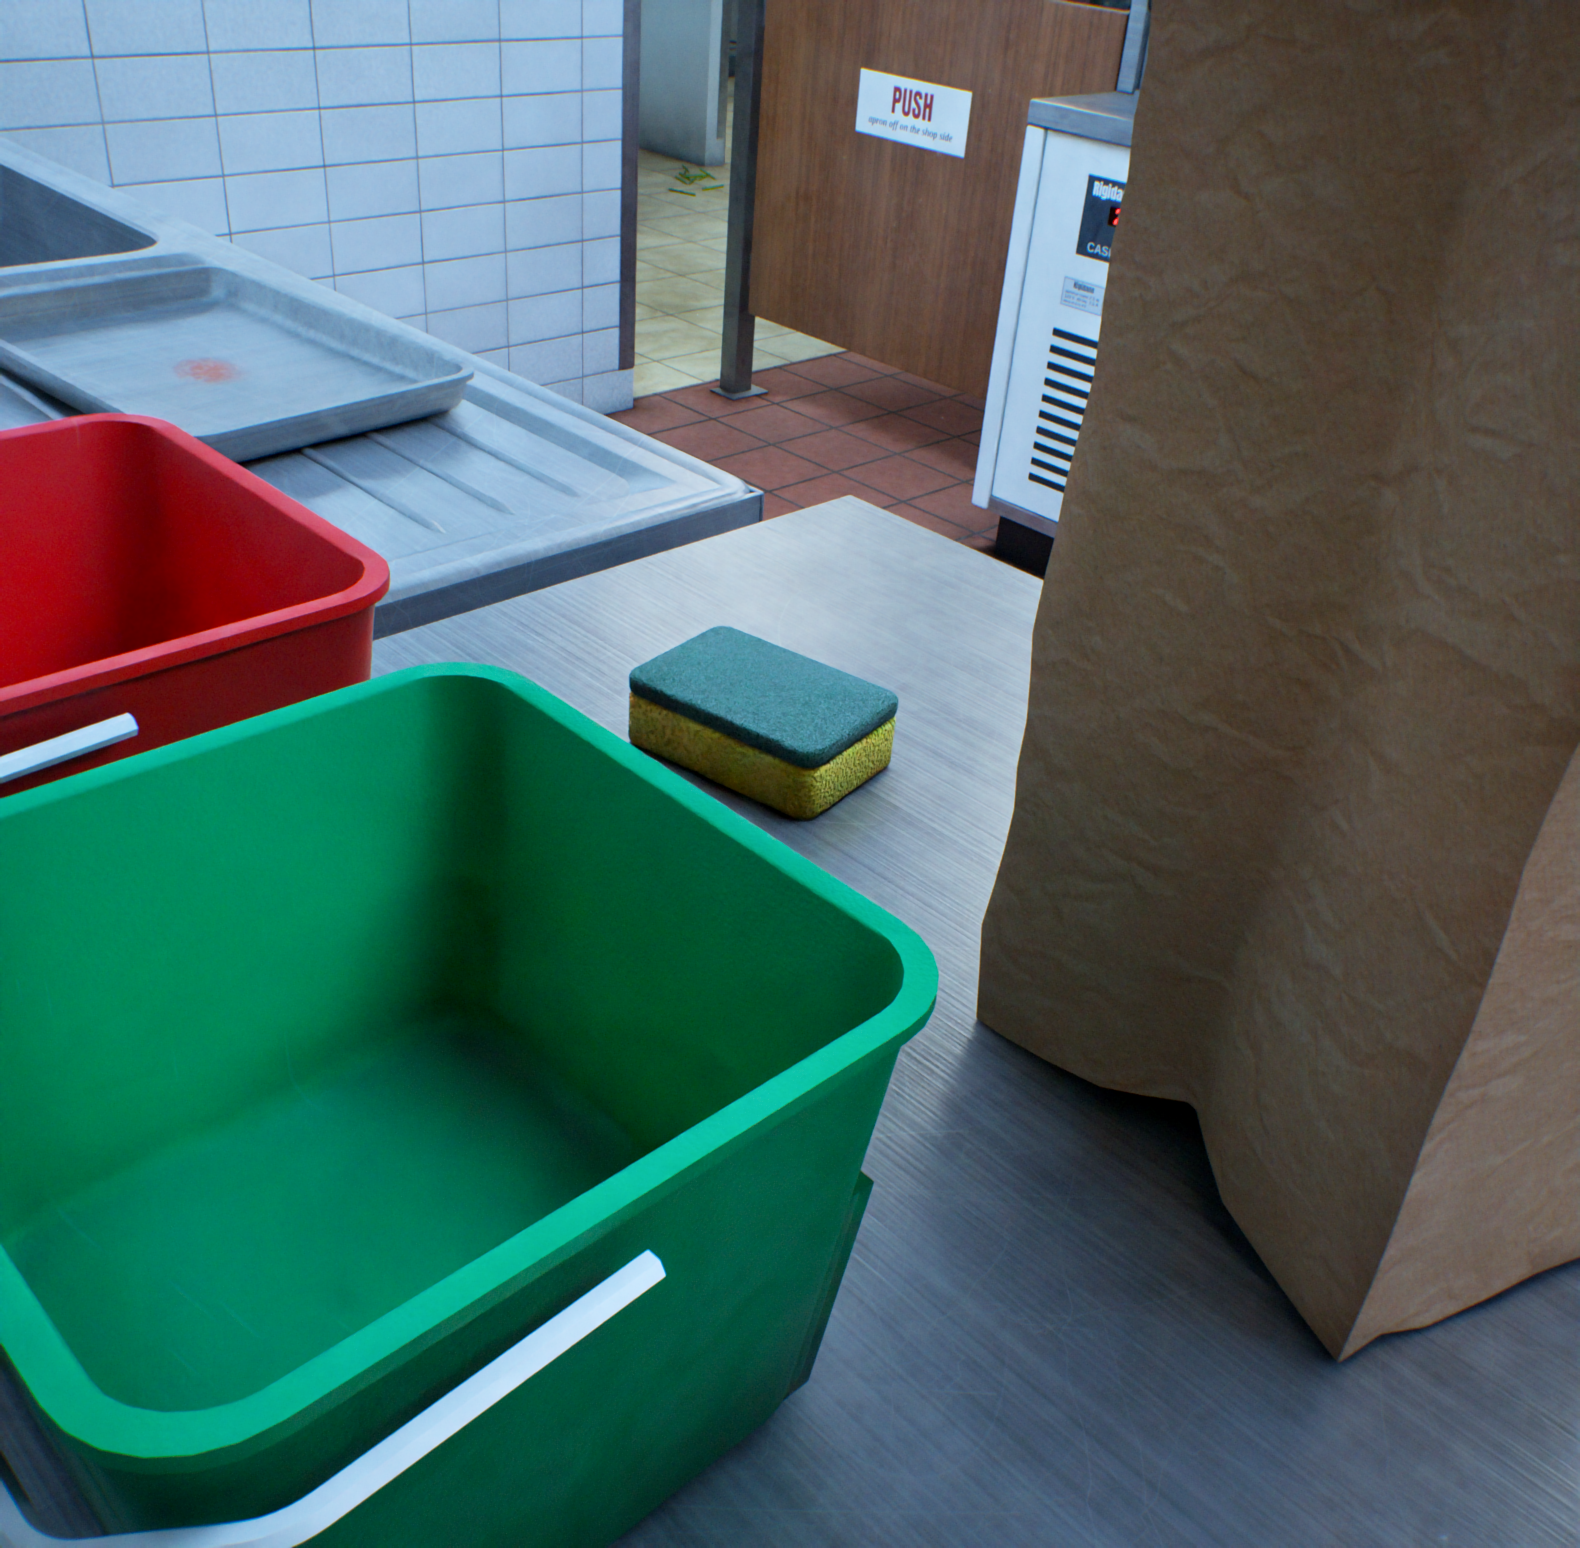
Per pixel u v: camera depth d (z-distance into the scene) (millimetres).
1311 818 381
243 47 2670
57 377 896
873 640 728
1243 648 379
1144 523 390
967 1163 449
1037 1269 418
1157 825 416
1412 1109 357
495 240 3187
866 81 3184
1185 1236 432
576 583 757
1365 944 364
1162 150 360
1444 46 308
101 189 1359
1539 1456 380
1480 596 316
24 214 1431
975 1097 473
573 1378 281
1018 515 2921
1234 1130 425
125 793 349
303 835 386
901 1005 299
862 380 3948
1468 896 329
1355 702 362
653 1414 316
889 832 592
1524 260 299
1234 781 396
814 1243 329
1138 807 419
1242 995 421
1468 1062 343
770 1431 371
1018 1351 395
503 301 3266
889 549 819
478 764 408
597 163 3277
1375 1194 370
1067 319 2697
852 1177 325
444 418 958
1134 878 432
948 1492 361
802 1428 372
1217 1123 437
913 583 785
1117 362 384
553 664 686
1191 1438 377
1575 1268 432
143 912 363
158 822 357
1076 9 2789
